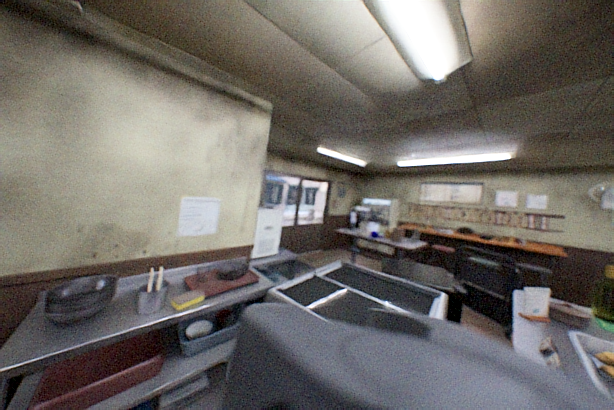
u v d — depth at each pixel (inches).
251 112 50.57
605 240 88.16
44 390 24.26
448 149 85.28
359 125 65.69
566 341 25.28
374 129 68.35
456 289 46.21
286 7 26.07
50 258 30.00
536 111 47.74
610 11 23.40
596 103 42.41
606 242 87.92
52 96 29.05
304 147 102.02
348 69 37.64
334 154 107.11
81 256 32.17
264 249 61.97
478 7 24.14
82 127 31.25
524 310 30.05
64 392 24.21
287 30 29.73
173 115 39.30
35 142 28.32
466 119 54.98
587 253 91.15
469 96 43.58
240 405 2.10
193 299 31.69
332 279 43.41
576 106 44.21
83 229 32.11
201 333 38.66
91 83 31.57
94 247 33.10
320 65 37.11
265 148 54.12
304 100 51.35
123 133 34.53
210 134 44.25
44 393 23.93
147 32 32.33
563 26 25.71
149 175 37.40
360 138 79.62
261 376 2.00
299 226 141.40
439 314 31.57
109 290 27.63
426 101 47.11
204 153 43.68
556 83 36.95
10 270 27.65
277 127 74.21
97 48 31.74
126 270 36.10
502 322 73.05
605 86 36.73
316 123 66.92
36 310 27.40
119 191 34.71
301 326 2.43
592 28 25.67
